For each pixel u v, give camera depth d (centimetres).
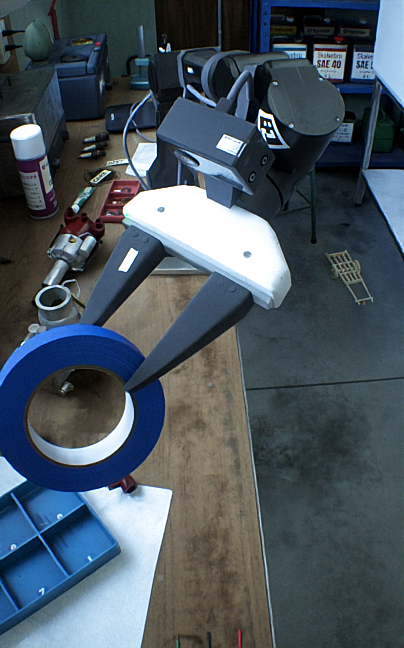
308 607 133.5
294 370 194.2
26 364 34.2
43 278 99.5
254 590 58.8
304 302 219.4
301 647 125.4
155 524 65.1
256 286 37.2
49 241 107.7
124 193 117.3
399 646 123.3
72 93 142.3
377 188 239.9
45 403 79.0
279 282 36.5
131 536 63.9
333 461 166.8
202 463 71.6
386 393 185.4
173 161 86.0
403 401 182.5
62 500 66.9
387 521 150.8
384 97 296.8
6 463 71.3
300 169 41.6
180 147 34.3
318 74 36.6
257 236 38.3
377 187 240.6
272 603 134.9
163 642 54.4
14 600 56.2
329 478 162.5
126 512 66.3
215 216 39.8
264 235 38.2
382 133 277.1
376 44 210.3
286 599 135.5
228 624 55.9
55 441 74.2
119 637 54.7
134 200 42.4
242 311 37.3
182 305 93.6
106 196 115.9
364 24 254.0
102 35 157.6
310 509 155.2
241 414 77.2
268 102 35.4
